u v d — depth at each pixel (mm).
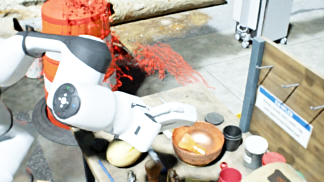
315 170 1367
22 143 1209
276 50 1415
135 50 4087
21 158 1182
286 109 1440
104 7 2676
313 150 1356
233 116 1788
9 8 5547
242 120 1669
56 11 2570
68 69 769
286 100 1430
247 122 1658
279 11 4046
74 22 2528
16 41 851
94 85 732
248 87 1575
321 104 1273
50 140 2883
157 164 1494
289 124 1444
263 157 1417
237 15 4138
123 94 782
